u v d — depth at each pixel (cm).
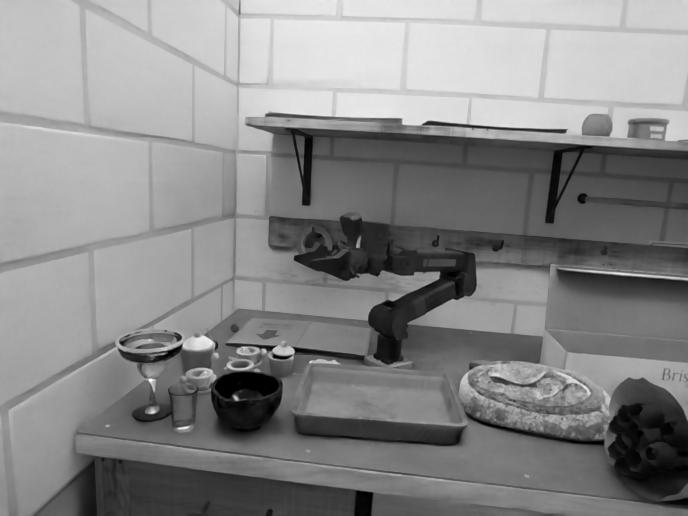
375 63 138.5
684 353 116.1
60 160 73.3
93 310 84.6
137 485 82.1
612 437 79.9
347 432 82.7
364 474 74.8
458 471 75.4
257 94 143.7
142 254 99.0
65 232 75.7
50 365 74.8
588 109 134.3
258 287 154.5
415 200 144.1
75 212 77.6
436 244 142.7
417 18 135.0
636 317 116.3
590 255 139.3
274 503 79.8
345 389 101.1
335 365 103.2
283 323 138.1
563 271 117.3
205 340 103.1
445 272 127.9
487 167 140.3
